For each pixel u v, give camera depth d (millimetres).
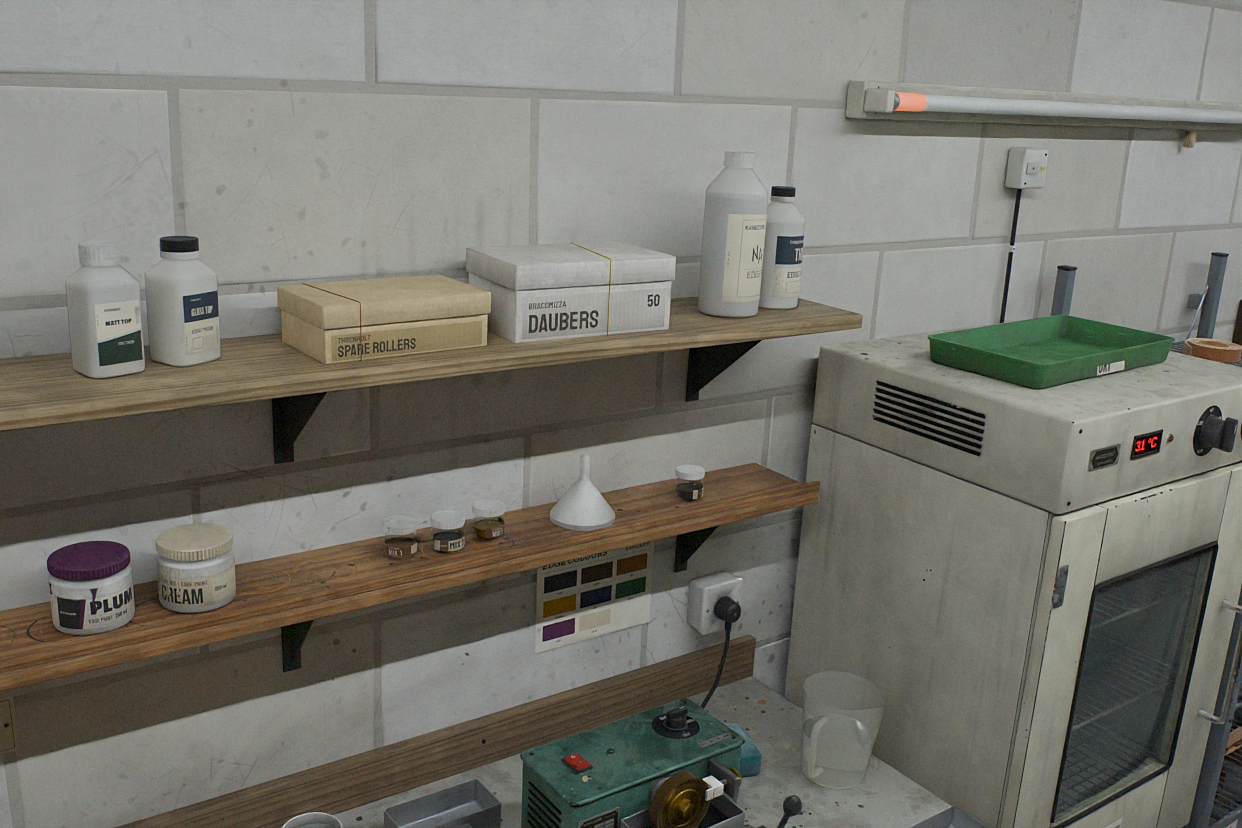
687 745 1452
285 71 1284
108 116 1192
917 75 1858
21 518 1242
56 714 1319
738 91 1657
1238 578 1862
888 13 1787
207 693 1421
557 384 1607
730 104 1656
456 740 1635
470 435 1547
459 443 1541
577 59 1492
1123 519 1597
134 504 1309
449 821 1481
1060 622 1569
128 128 1206
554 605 1701
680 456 1774
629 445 1710
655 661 1855
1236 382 1734
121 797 1390
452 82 1401
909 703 1774
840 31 1740
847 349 1822
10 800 1314
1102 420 1518
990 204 2046
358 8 1313
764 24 1653
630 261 1411
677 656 1873
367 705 1561
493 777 1647
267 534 1413
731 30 1622
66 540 1276
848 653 1871
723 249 1535
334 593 1316
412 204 1413
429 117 1396
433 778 1628
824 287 1860
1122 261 2335
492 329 1406
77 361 1138
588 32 1491
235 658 1431
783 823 1441
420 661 1592
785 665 2045
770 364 1833
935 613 1710
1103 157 2207
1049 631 1559
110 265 1117
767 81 1683
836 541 1862
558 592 1699
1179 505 1681
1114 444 1551
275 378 1162
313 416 1409
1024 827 1661
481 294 1316
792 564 1987
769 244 1612
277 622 1284
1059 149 2121
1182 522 1700
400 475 1499
